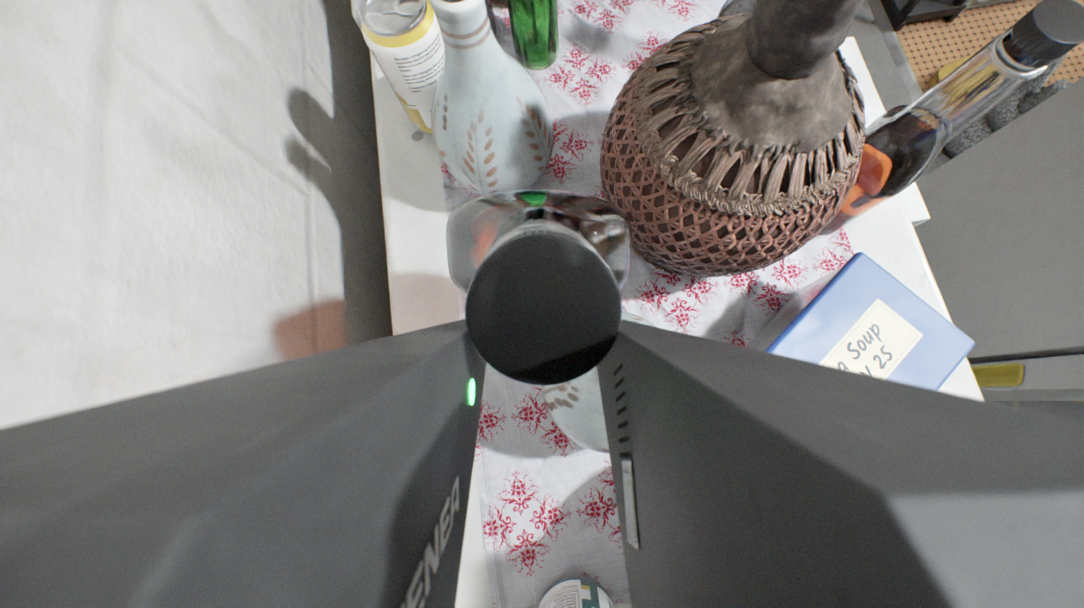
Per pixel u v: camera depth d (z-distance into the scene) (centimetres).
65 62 23.1
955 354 28.1
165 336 26.1
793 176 23.3
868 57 142.3
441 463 5.8
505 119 29.5
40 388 19.4
